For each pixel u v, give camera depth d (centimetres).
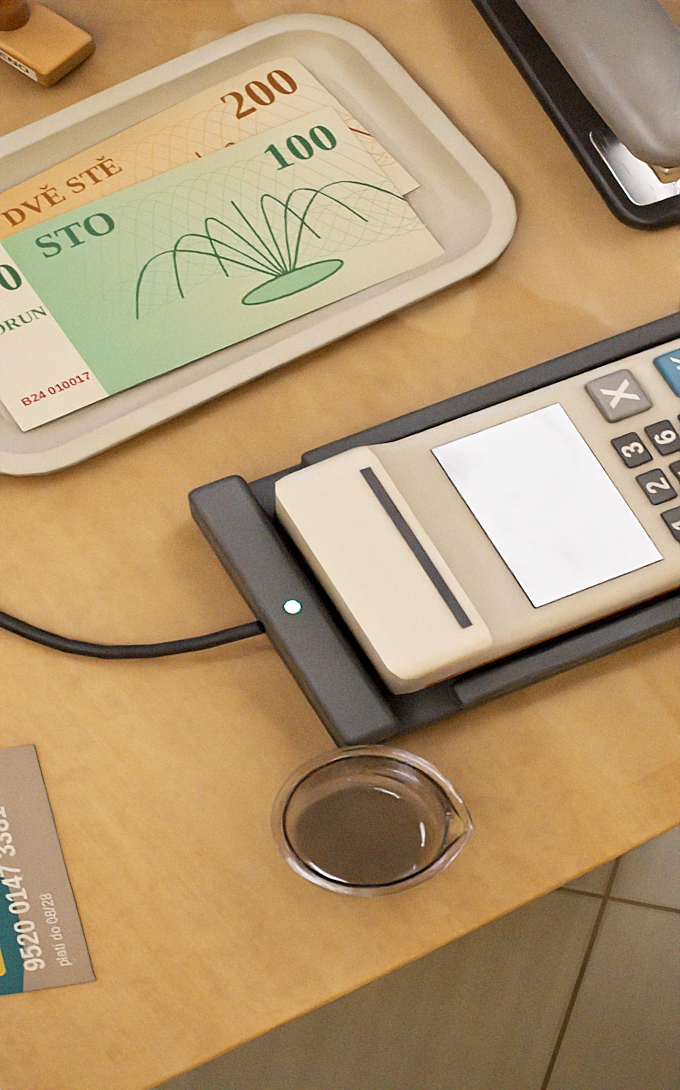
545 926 147.2
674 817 75.8
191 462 79.1
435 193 81.5
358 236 80.8
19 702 76.9
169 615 77.7
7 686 77.0
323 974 74.4
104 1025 74.0
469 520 74.0
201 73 82.1
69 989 74.3
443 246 80.8
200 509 75.2
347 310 79.4
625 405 75.1
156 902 75.1
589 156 81.3
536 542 73.8
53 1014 74.0
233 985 74.3
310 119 82.0
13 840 75.6
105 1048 73.7
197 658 77.3
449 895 75.1
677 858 148.3
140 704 76.9
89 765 76.3
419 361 80.1
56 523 78.6
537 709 76.8
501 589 73.2
